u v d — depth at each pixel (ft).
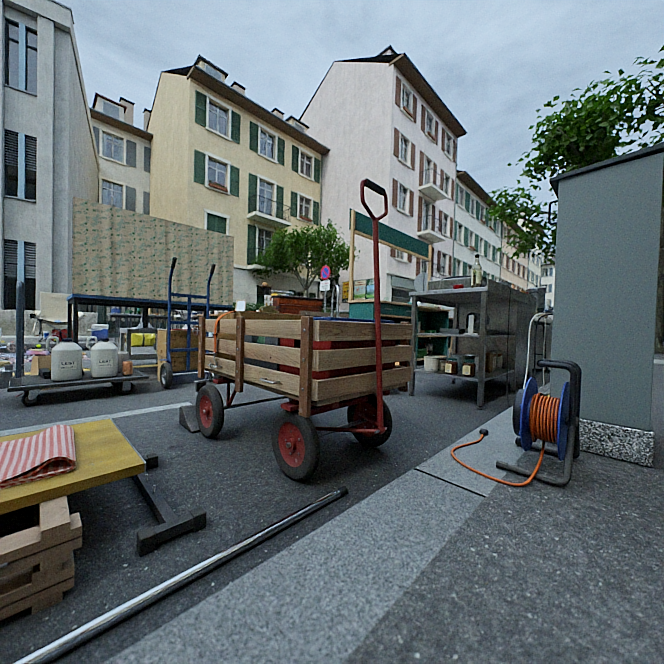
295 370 3.719
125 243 9.003
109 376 7.098
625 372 3.398
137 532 2.395
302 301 19.234
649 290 3.267
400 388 4.456
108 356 7.069
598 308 3.566
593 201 3.603
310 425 3.371
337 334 3.190
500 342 9.209
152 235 9.511
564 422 3.028
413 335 8.112
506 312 9.094
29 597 1.838
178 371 8.807
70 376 6.598
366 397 4.475
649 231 3.270
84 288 8.374
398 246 15.433
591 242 3.614
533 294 13.032
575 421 2.885
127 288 9.067
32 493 2.110
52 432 2.932
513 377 8.847
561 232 3.823
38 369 7.503
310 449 3.272
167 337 8.523
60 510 2.064
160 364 9.029
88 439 3.081
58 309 19.606
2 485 2.158
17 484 2.210
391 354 3.943
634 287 3.350
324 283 35.341
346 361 3.309
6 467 2.361
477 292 7.059
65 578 1.955
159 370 9.102
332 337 3.137
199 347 5.070
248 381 4.110
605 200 3.526
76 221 8.191
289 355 3.344
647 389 3.274
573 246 3.736
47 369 7.064
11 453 2.635
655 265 3.237
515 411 3.174
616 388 3.451
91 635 1.701
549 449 3.506
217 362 4.704
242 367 4.075
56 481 2.271
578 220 3.703
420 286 28.773
